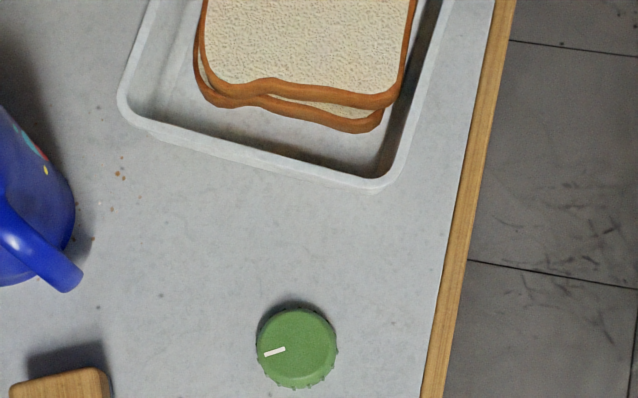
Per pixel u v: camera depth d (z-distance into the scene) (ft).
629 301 4.307
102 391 1.334
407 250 1.462
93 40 1.586
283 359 1.371
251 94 1.473
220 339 1.433
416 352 1.415
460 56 1.552
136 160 1.523
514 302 4.328
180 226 1.488
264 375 1.414
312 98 1.464
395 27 1.461
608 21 4.711
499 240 4.415
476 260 4.399
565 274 4.356
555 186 4.480
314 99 1.466
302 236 1.475
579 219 4.428
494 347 4.271
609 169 4.492
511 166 4.518
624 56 4.652
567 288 4.336
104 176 1.517
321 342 1.376
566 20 4.724
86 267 1.474
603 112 4.575
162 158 1.522
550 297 4.327
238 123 1.524
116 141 1.533
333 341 1.385
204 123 1.526
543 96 4.613
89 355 1.434
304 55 1.454
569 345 4.261
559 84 4.627
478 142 1.510
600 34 4.694
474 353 4.267
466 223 1.472
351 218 1.480
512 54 4.683
